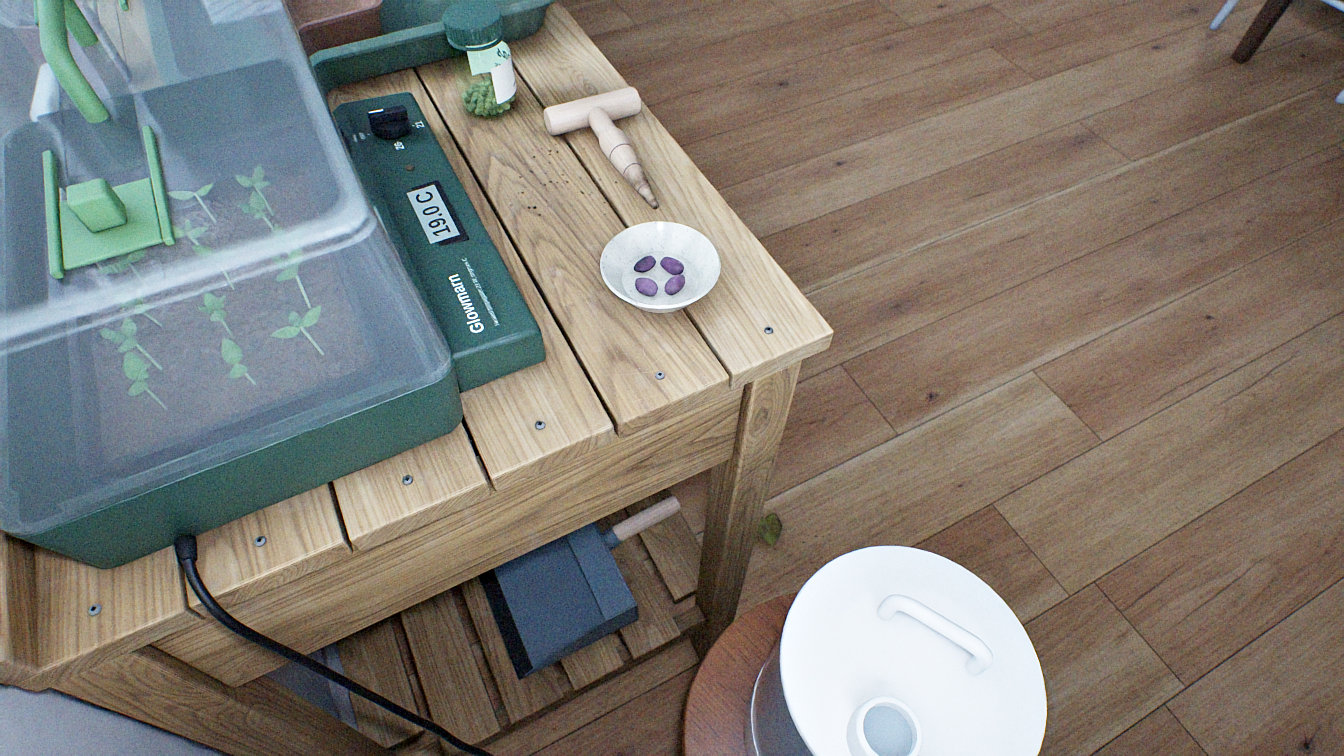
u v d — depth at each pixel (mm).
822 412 1496
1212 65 2248
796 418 1487
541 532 599
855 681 457
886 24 2356
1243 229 1828
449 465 487
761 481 720
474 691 962
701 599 1024
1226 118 2093
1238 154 2000
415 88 730
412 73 745
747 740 635
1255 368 1578
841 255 1755
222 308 478
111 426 426
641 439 564
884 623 478
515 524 568
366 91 726
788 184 1900
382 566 521
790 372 577
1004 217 1841
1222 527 1363
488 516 540
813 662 467
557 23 803
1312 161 1987
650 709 1167
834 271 1725
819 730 447
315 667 490
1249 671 1215
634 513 1111
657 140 688
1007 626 484
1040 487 1405
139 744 548
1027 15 2400
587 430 505
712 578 920
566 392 523
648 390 524
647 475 614
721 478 729
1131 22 2385
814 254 1756
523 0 816
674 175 660
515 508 550
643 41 2277
